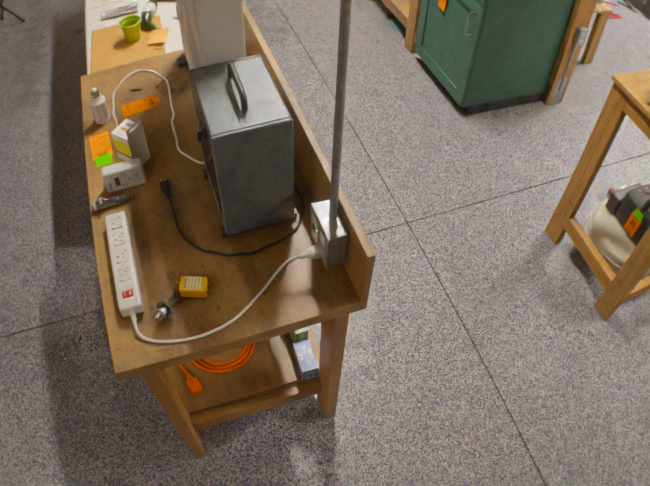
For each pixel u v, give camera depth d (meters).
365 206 2.543
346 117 2.905
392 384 2.037
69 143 2.760
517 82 2.876
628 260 1.971
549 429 1.922
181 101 1.648
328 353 1.561
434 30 2.899
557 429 1.921
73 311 2.169
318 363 1.846
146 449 1.848
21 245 2.358
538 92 3.002
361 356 2.104
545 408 1.974
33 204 2.506
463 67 2.726
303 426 1.932
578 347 2.131
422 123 2.895
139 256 1.306
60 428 1.866
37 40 3.390
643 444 1.863
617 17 3.817
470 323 2.197
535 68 2.834
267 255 1.319
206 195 1.425
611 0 4.019
